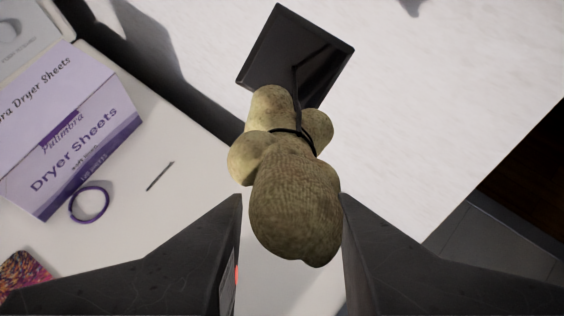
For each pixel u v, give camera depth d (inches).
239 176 4.98
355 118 15.53
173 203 20.36
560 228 56.63
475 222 57.17
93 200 20.48
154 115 22.59
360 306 3.57
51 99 18.10
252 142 4.95
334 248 3.86
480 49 9.93
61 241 19.60
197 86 23.54
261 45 8.24
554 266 54.42
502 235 56.32
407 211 18.14
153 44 23.26
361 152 17.04
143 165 21.28
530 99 10.03
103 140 20.46
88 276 3.34
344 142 17.35
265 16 14.56
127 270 3.43
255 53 8.34
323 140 6.33
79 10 27.38
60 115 17.73
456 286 3.15
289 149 5.07
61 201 20.18
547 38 8.69
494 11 9.02
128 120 21.28
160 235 19.67
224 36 17.44
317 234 3.74
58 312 2.99
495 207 57.90
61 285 3.22
